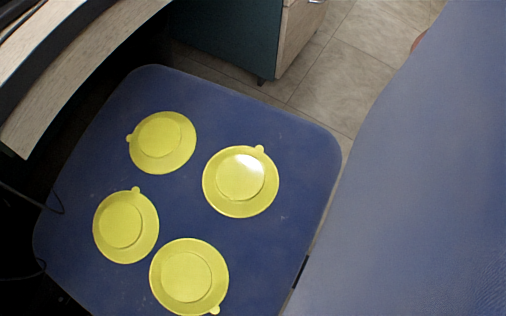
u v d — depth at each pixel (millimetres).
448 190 96
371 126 262
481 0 101
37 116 223
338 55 1154
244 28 843
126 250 363
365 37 1215
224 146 440
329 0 1324
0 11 183
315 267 226
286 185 420
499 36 80
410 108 175
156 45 852
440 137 119
